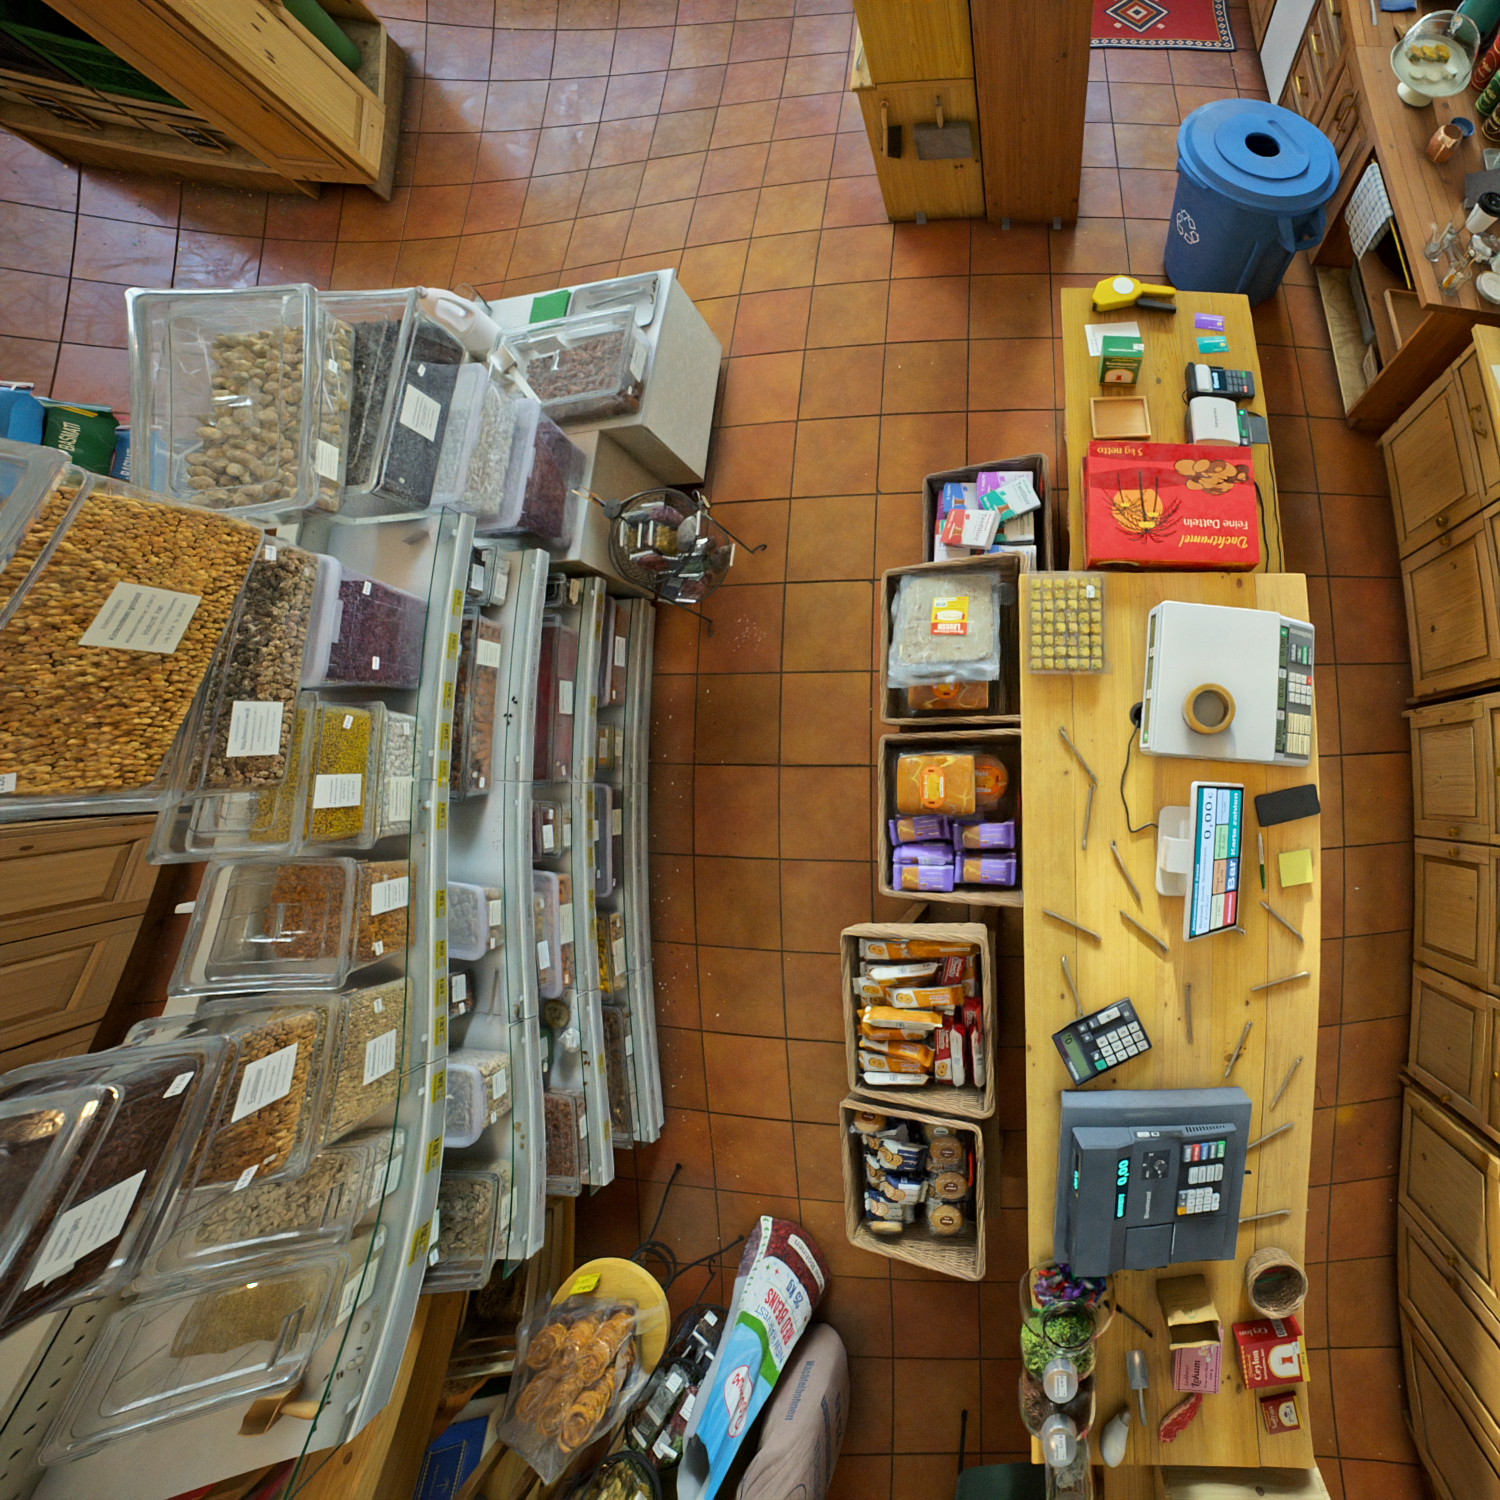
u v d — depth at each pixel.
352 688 1.406
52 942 2.263
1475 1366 1.791
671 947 2.486
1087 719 1.677
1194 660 1.571
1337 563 2.672
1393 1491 2.163
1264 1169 1.510
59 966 2.278
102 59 2.713
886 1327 2.256
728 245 2.926
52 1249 0.943
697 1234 2.312
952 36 1.976
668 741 2.599
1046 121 2.311
